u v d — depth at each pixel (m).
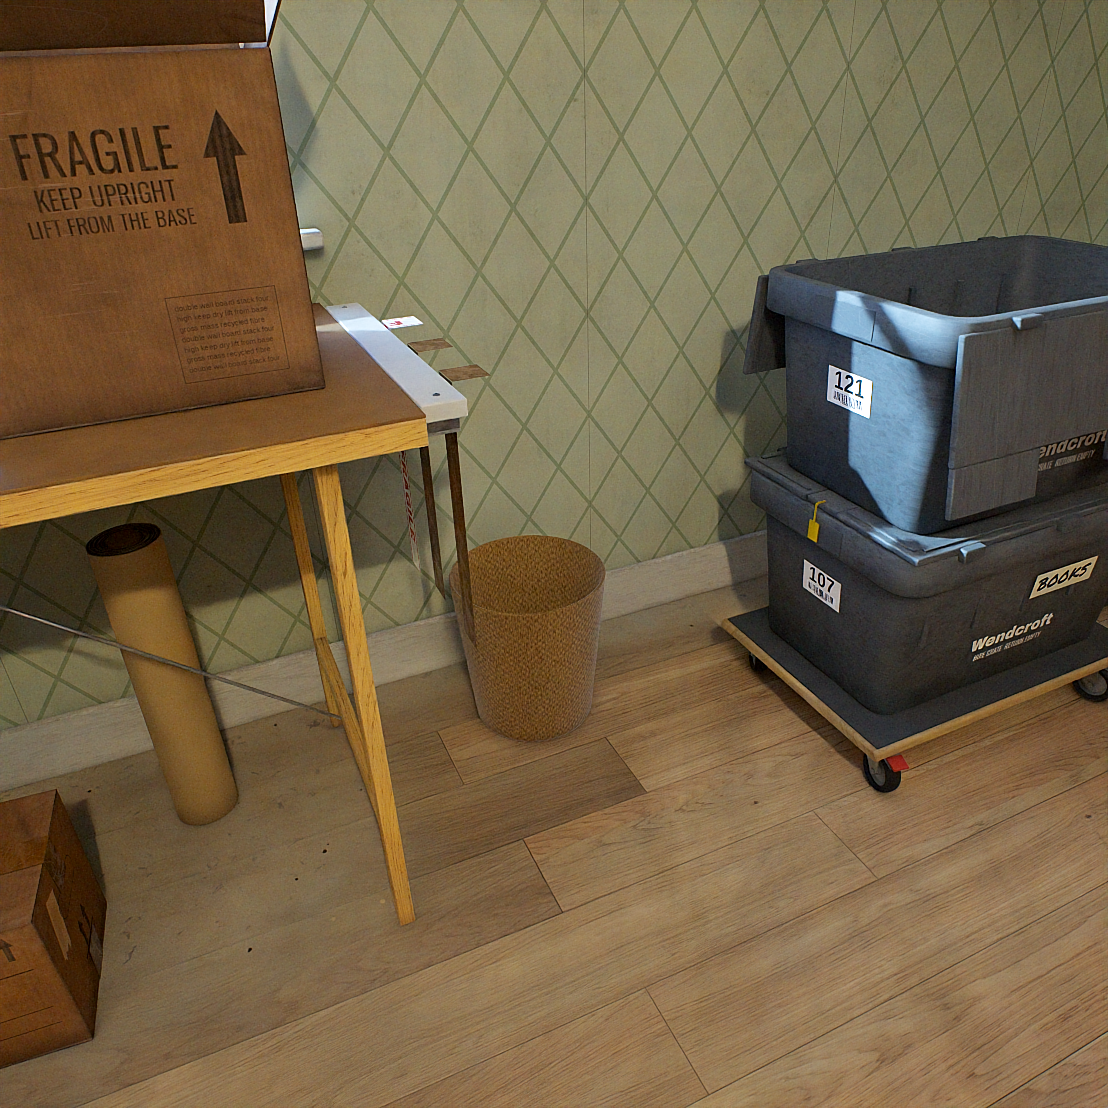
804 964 1.122
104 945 1.177
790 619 1.508
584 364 1.562
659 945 1.154
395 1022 1.070
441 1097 0.988
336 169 1.248
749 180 1.536
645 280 1.538
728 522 1.884
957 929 1.159
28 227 0.750
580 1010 1.077
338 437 0.813
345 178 1.259
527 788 1.420
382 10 1.183
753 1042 1.033
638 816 1.358
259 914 1.216
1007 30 1.622
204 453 0.769
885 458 1.201
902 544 1.181
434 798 1.406
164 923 1.206
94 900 1.177
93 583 1.366
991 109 1.688
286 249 0.843
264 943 1.175
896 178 1.667
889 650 1.288
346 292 1.332
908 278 1.409
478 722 1.569
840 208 1.643
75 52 0.899
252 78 0.768
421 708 1.609
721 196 1.527
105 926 1.205
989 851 1.272
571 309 1.503
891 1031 1.038
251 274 0.840
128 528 1.191
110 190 0.763
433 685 1.668
